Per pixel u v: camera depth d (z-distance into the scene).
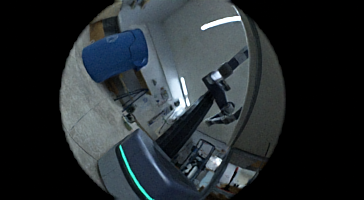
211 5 0.648
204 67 1.931
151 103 2.341
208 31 1.229
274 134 0.114
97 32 0.531
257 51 0.107
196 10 0.972
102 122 0.377
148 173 0.123
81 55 0.269
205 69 1.944
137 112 2.054
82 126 0.163
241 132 0.300
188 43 1.820
